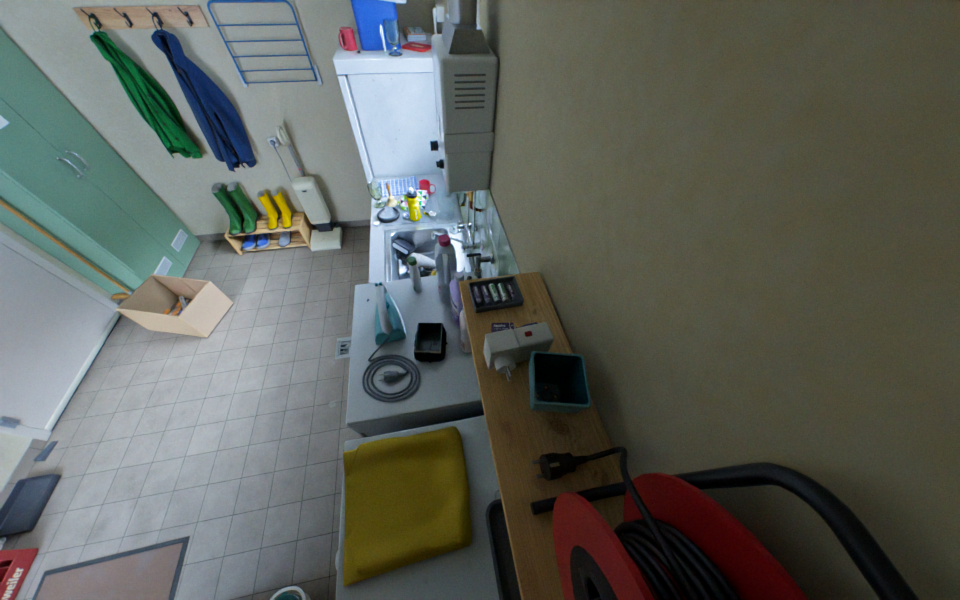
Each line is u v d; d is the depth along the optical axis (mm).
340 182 2852
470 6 762
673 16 278
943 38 139
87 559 1600
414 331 1143
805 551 229
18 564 1522
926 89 146
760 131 221
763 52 212
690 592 219
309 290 2741
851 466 195
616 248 414
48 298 2030
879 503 184
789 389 226
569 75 470
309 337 2455
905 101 153
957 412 150
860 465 191
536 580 385
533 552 402
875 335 176
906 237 159
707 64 253
